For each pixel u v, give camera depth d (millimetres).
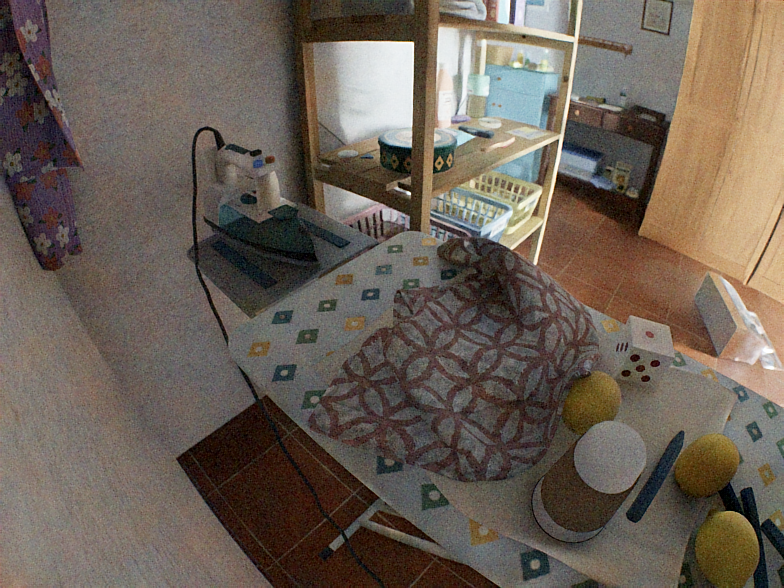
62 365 338
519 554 243
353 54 1012
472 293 445
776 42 1214
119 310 806
